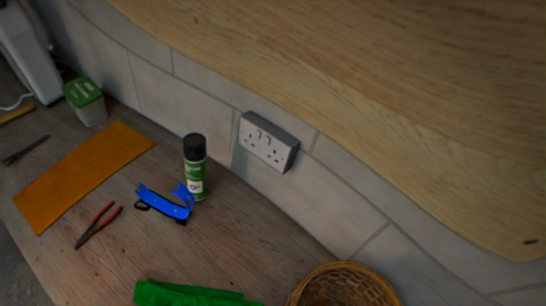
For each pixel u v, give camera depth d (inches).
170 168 30.24
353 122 14.13
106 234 28.01
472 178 11.94
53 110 35.44
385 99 12.22
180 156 30.77
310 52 13.21
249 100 19.42
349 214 20.72
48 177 30.93
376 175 15.92
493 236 12.90
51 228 28.69
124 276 26.56
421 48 10.63
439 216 14.00
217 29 16.17
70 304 25.98
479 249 14.05
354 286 23.95
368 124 13.57
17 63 30.12
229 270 26.31
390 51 11.18
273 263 26.37
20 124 34.93
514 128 10.48
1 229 71.43
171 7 17.69
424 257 17.06
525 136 10.47
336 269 22.44
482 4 9.57
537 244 12.24
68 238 28.15
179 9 17.31
